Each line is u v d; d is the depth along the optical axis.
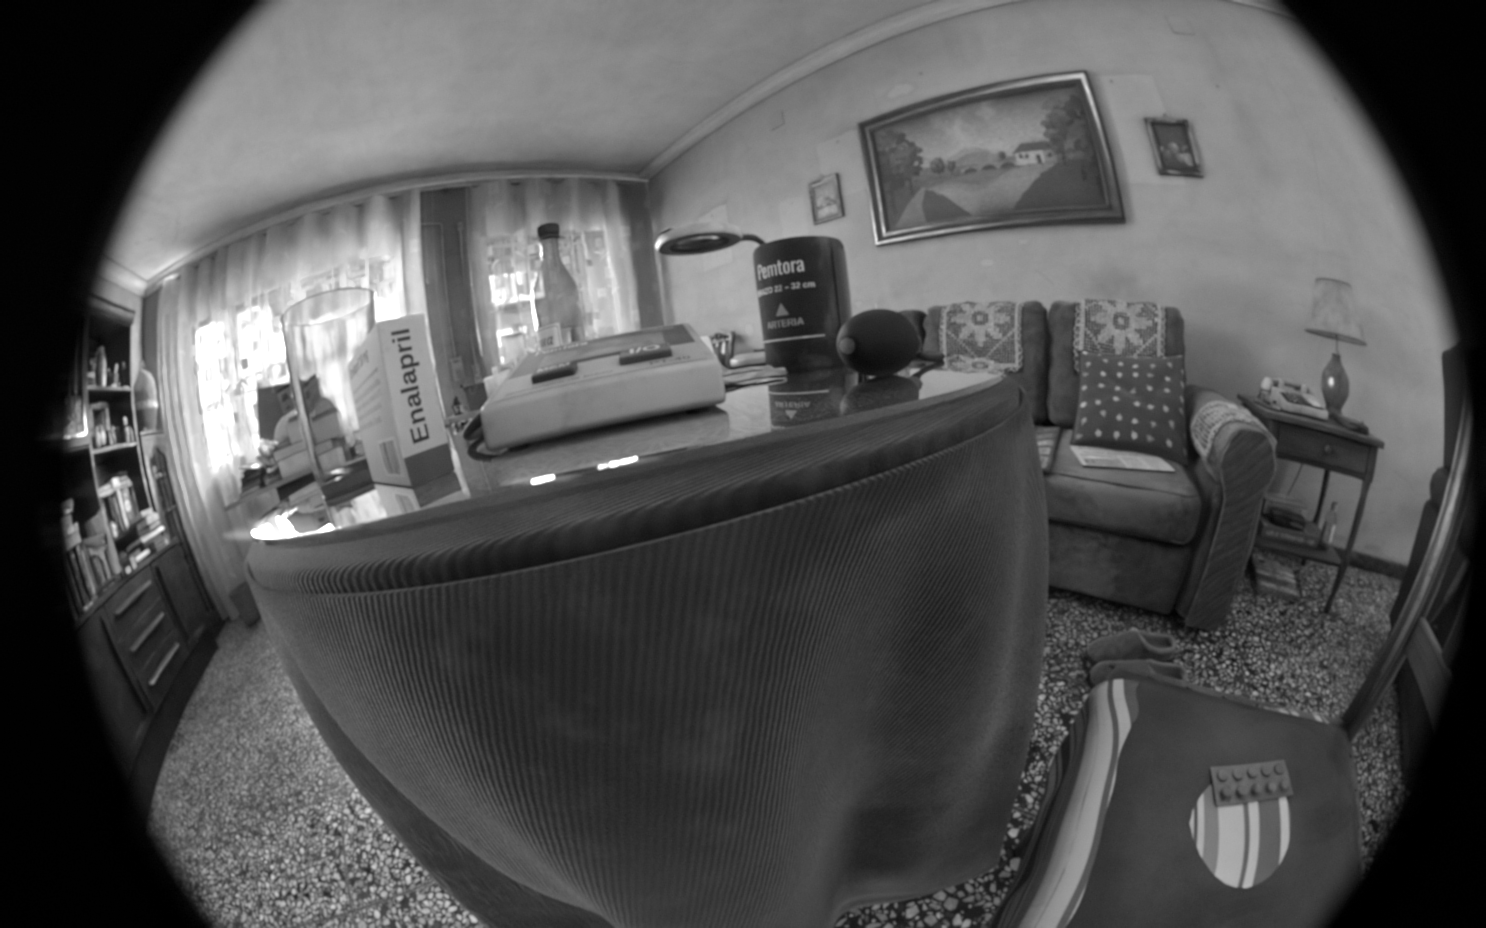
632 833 0.117
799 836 0.170
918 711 0.231
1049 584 1.052
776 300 0.389
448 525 0.123
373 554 0.104
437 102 1.124
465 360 2.461
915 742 0.243
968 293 1.697
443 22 0.604
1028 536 0.260
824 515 0.132
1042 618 0.296
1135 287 1.143
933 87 1.327
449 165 1.797
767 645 0.132
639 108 1.942
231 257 0.790
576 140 2.138
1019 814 0.531
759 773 0.139
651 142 2.456
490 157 1.940
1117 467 0.868
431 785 0.116
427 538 0.113
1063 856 0.178
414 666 0.097
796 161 2.032
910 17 1.134
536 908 0.266
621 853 0.117
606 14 0.990
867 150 1.701
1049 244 1.341
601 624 0.108
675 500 0.119
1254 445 0.512
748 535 0.121
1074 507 0.909
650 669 0.114
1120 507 0.814
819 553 0.136
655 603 0.113
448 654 0.098
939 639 0.208
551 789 0.108
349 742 0.163
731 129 2.236
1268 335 0.748
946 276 1.740
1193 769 0.173
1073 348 1.175
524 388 0.187
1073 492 0.902
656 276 3.221
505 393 0.185
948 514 0.175
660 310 3.322
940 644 0.209
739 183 2.380
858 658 0.191
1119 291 1.201
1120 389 0.993
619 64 1.424
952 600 0.198
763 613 0.129
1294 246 0.497
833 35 1.372
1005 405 0.216
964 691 0.225
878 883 0.374
